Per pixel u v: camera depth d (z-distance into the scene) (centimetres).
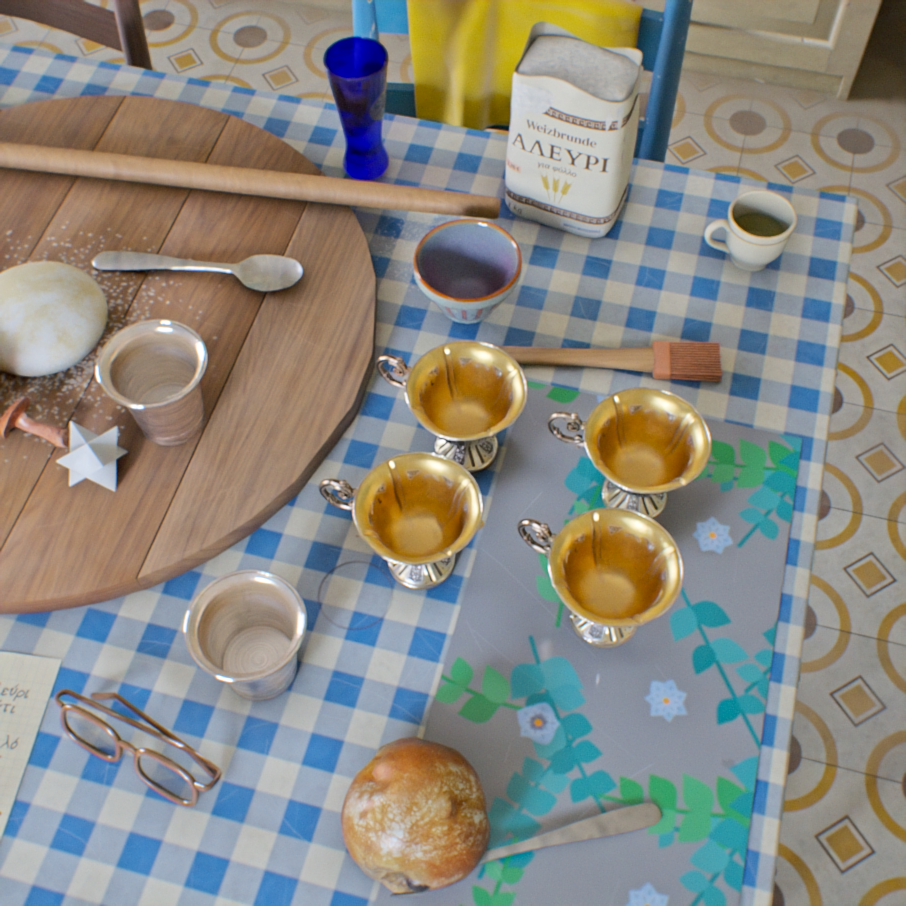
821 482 98.3
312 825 84.0
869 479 186.3
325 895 81.5
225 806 84.8
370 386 104.0
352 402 100.5
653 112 125.9
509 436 101.1
